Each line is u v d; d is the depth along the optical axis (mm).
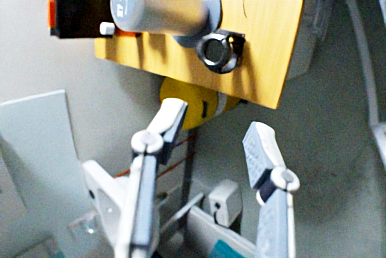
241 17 303
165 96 889
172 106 94
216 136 1344
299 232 1135
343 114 821
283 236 51
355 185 857
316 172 977
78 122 702
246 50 316
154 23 261
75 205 803
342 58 758
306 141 970
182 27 307
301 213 1094
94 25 475
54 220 732
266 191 75
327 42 778
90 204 867
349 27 701
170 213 1602
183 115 99
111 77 750
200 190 1619
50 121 609
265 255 51
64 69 593
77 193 793
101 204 796
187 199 1764
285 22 264
